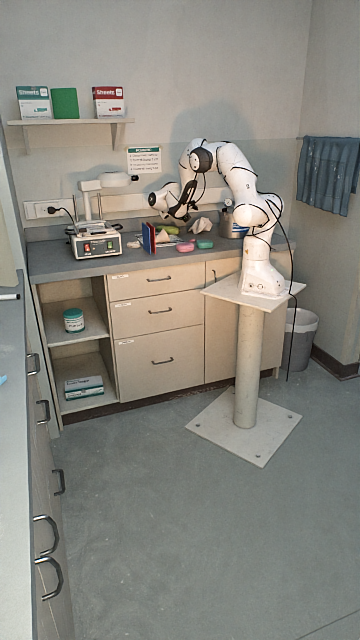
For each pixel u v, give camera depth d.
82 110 1.975
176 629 1.242
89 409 2.108
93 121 1.834
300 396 2.278
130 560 1.441
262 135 2.342
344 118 2.054
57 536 0.718
